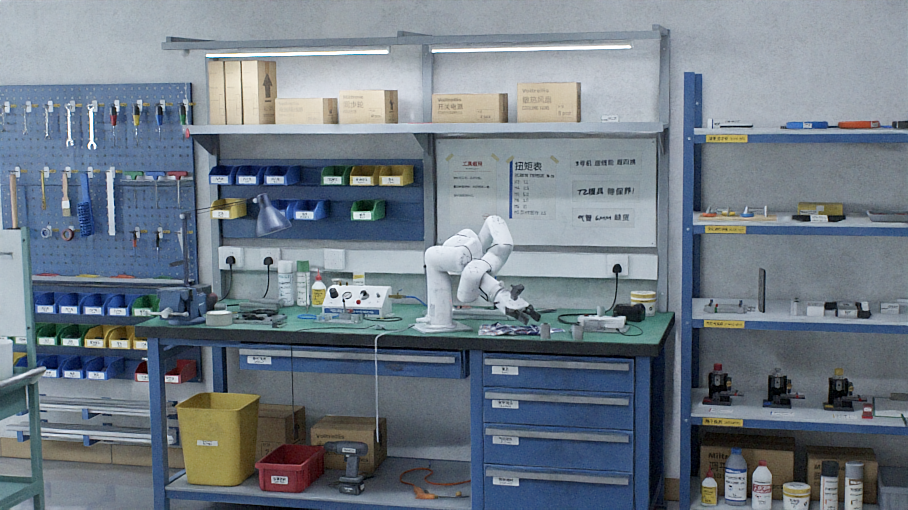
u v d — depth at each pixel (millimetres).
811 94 5144
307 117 5407
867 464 5015
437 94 5240
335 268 5622
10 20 5989
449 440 5704
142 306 5892
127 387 6072
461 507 4985
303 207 5641
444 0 5468
